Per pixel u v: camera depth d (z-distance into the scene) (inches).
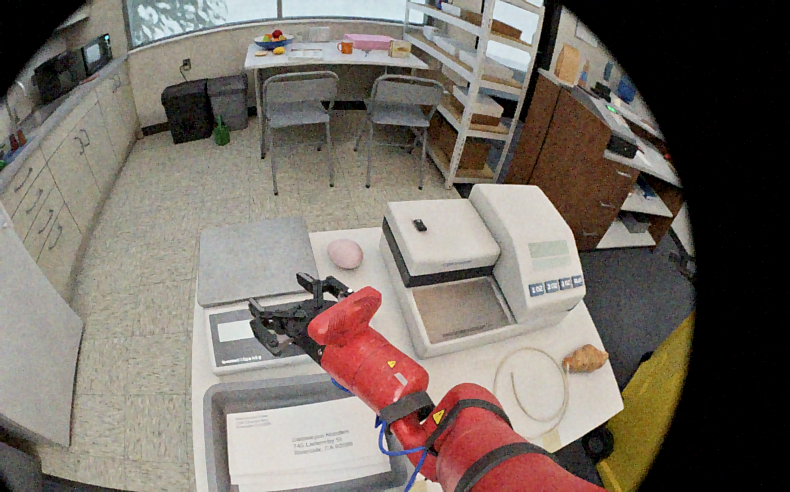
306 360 23.07
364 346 14.39
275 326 18.33
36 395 36.91
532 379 22.77
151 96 92.06
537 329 24.77
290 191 82.25
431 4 78.00
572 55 43.85
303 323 17.39
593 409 20.62
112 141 78.59
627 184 49.78
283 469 18.89
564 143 53.18
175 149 96.44
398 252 24.91
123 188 85.33
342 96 106.88
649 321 60.88
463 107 71.65
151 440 47.04
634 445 32.36
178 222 75.95
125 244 72.00
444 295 24.35
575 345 24.38
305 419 20.88
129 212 78.77
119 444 45.77
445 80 90.94
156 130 103.66
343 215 77.39
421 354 23.00
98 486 40.36
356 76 100.62
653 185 69.84
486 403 10.00
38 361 39.54
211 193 82.08
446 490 7.31
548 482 3.82
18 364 33.83
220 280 23.51
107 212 79.26
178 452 46.40
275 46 73.46
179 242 72.14
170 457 45.74
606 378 22.17
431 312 23.48
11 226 32.34
